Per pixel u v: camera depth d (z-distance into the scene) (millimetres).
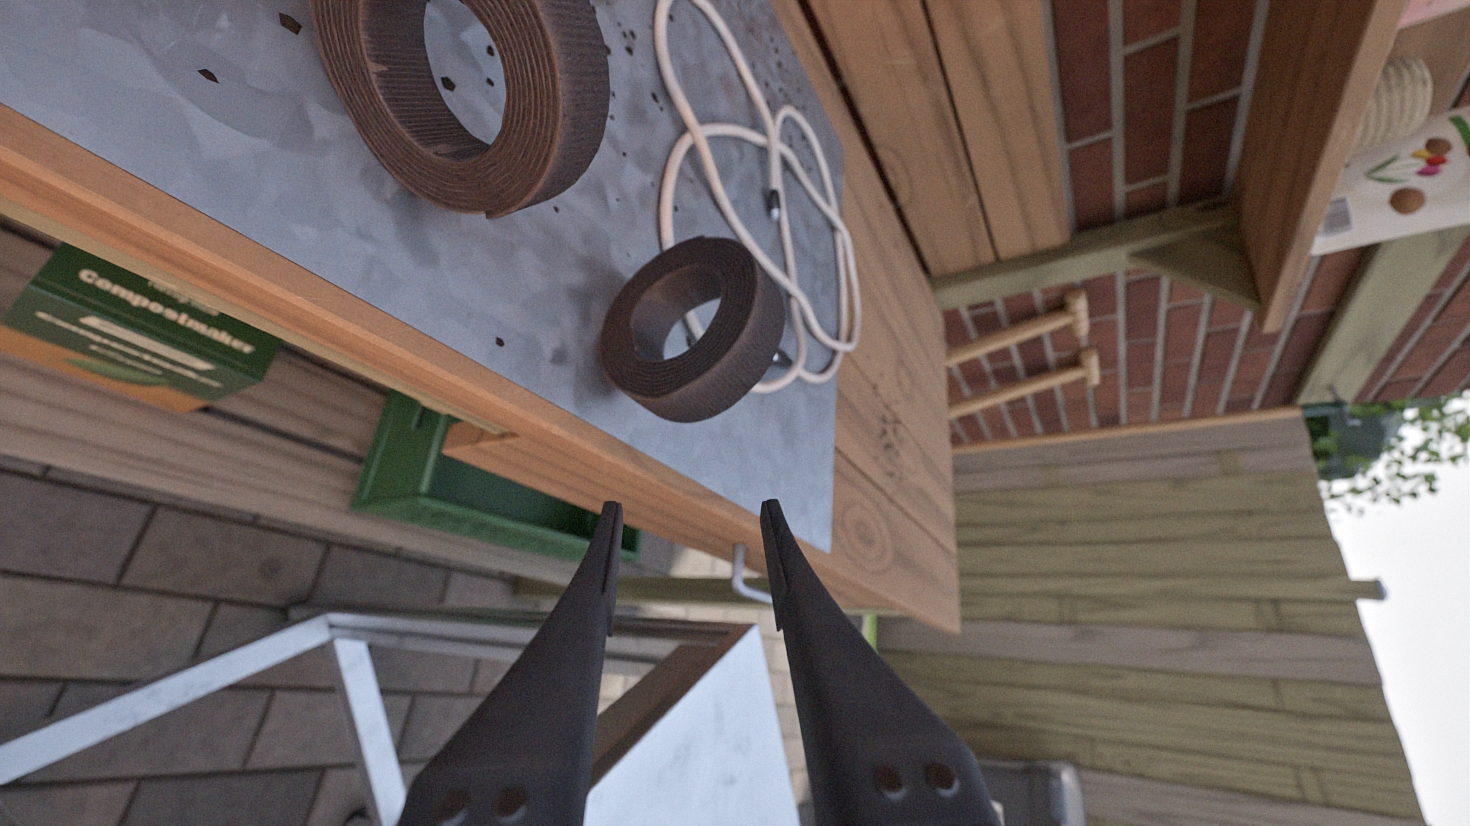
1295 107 542
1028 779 1866
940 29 602
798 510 417
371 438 796
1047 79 639
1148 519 2448
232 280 156
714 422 337
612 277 277
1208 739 2079
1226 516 2315
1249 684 2093
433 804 79
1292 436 2289
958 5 580
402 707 999
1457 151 581
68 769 678
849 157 648
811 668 104
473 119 221
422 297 194
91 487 727
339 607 829
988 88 655
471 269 212
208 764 781
